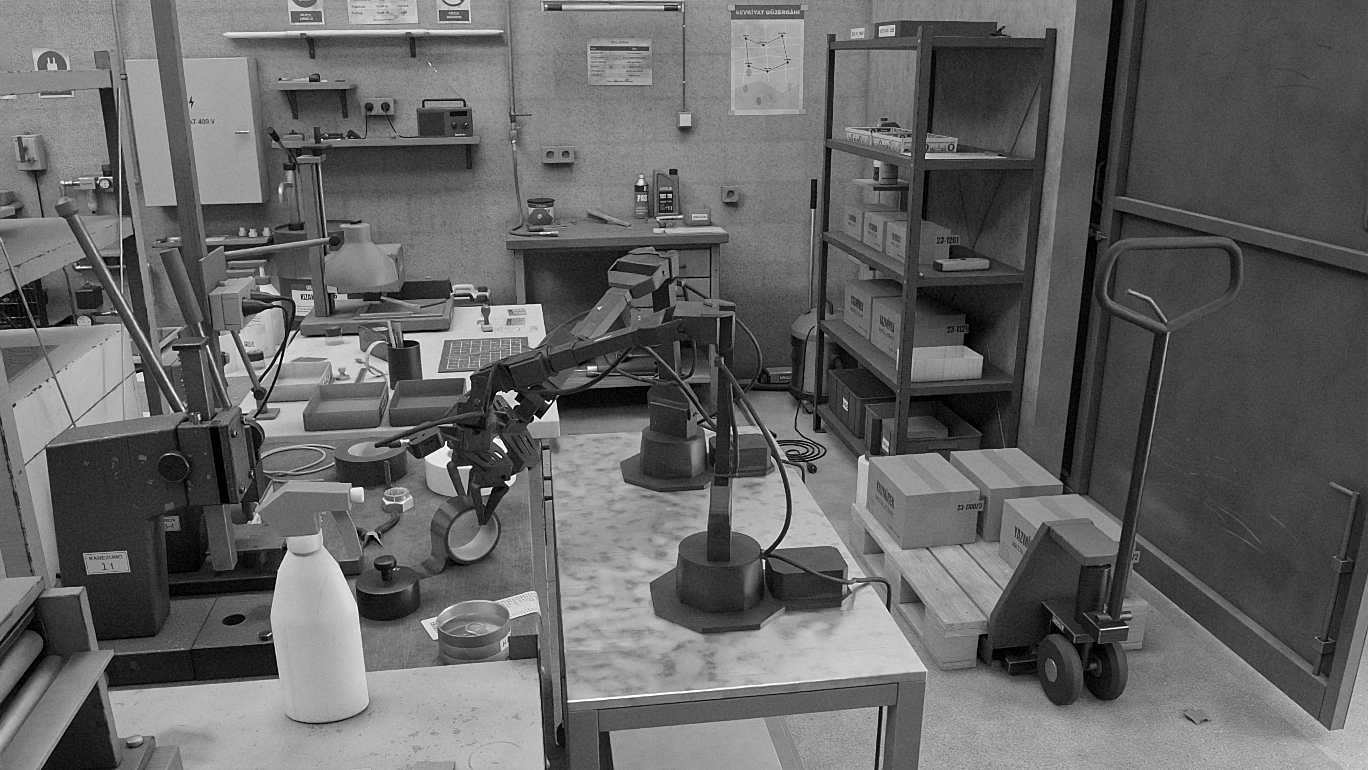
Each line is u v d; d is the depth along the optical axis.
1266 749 2.428
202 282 1.882
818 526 1.802
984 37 3.199
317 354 2.637
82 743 0.877
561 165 4.859
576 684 1.344
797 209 5.109
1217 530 2.886
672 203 4.892
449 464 1.542
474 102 4.709
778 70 4.887
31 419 1.376
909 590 3.068
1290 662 2.564
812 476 4.085
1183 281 2.983
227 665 1.235
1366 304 2.318
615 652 1.417
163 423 1.188
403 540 1.608
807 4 4.817
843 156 5.066
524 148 4.808
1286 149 2.540
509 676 1.162
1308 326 2.503
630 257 1.860
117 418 1.681
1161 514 3.147
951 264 3.496
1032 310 3.497
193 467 1.186
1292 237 2.497
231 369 2.656
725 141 4.950
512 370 1.430
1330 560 2.466
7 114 4.395
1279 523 2.637
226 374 2.643
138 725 1.067
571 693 1.324
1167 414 3.093
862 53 4.928
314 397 2.191
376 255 2.086
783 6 4.801
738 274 5.161
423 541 1.604
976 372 3.610
